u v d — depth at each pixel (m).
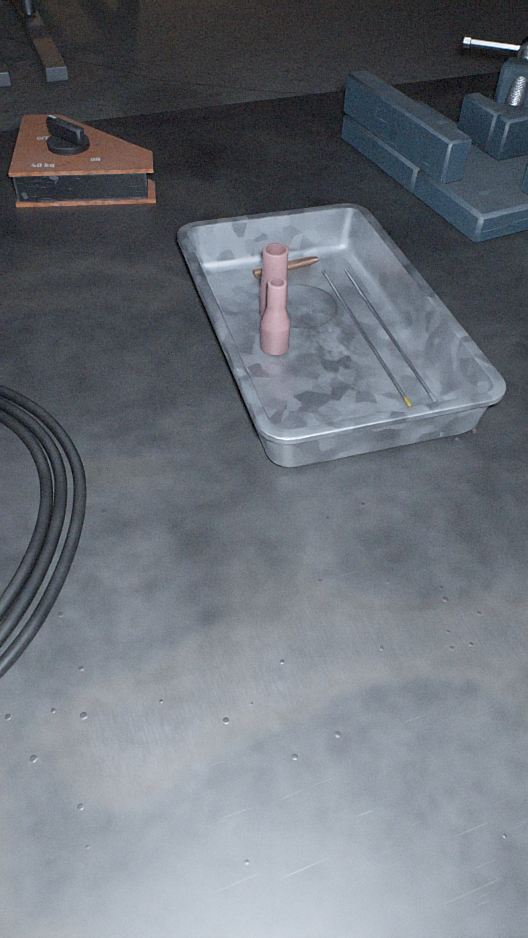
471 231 0.555
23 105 1.223
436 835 0.270
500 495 0.385
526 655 0.321
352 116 0.651
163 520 0.367
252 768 0.284
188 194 0.601
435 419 0.390
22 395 0.419
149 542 0.358
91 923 0.248
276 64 1.386
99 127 0.685
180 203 0.590
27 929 0.246
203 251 0.510
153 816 0.271
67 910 0.250
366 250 0.516
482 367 0.403
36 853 0.262
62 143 0.582
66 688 0.305
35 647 0.317
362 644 0.323
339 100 0.745
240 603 0.335
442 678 0.312
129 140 0.668
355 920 0.250
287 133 0.687
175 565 0.349
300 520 0.369
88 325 0.476
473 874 0.261
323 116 0.717
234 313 0.484
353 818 0.273
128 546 0.356
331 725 0.297
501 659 0.319
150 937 0.245
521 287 0.520
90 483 0.383
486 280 0.525
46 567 0.340
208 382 0.440
